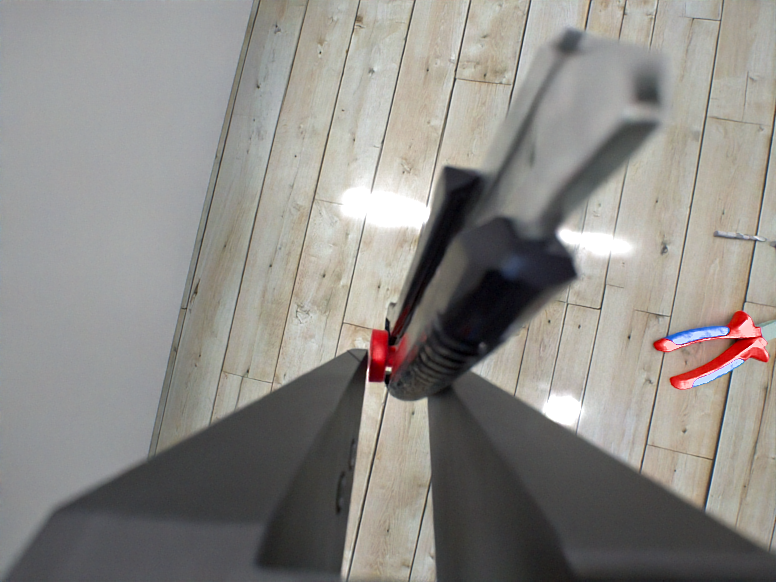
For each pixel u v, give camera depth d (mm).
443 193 51
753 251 365
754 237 360
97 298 329
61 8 247
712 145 376
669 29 388
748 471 354
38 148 254
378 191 423
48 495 317
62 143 269
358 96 433
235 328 437
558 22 405
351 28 439
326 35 443
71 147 277
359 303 418
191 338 445
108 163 311
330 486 52
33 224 261
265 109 449
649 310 375
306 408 51
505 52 412
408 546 395
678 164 379
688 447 363
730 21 380
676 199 378
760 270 363
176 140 384
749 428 356
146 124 341
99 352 343
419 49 426
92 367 338
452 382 68
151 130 349
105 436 370
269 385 427
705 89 380
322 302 424
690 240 374
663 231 378
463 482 55
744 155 371
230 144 453
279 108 446
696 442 362
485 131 410
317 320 424
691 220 375
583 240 389
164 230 395
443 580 66
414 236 414
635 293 378
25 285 264
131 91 318
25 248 259
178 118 380
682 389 353
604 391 377
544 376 386
